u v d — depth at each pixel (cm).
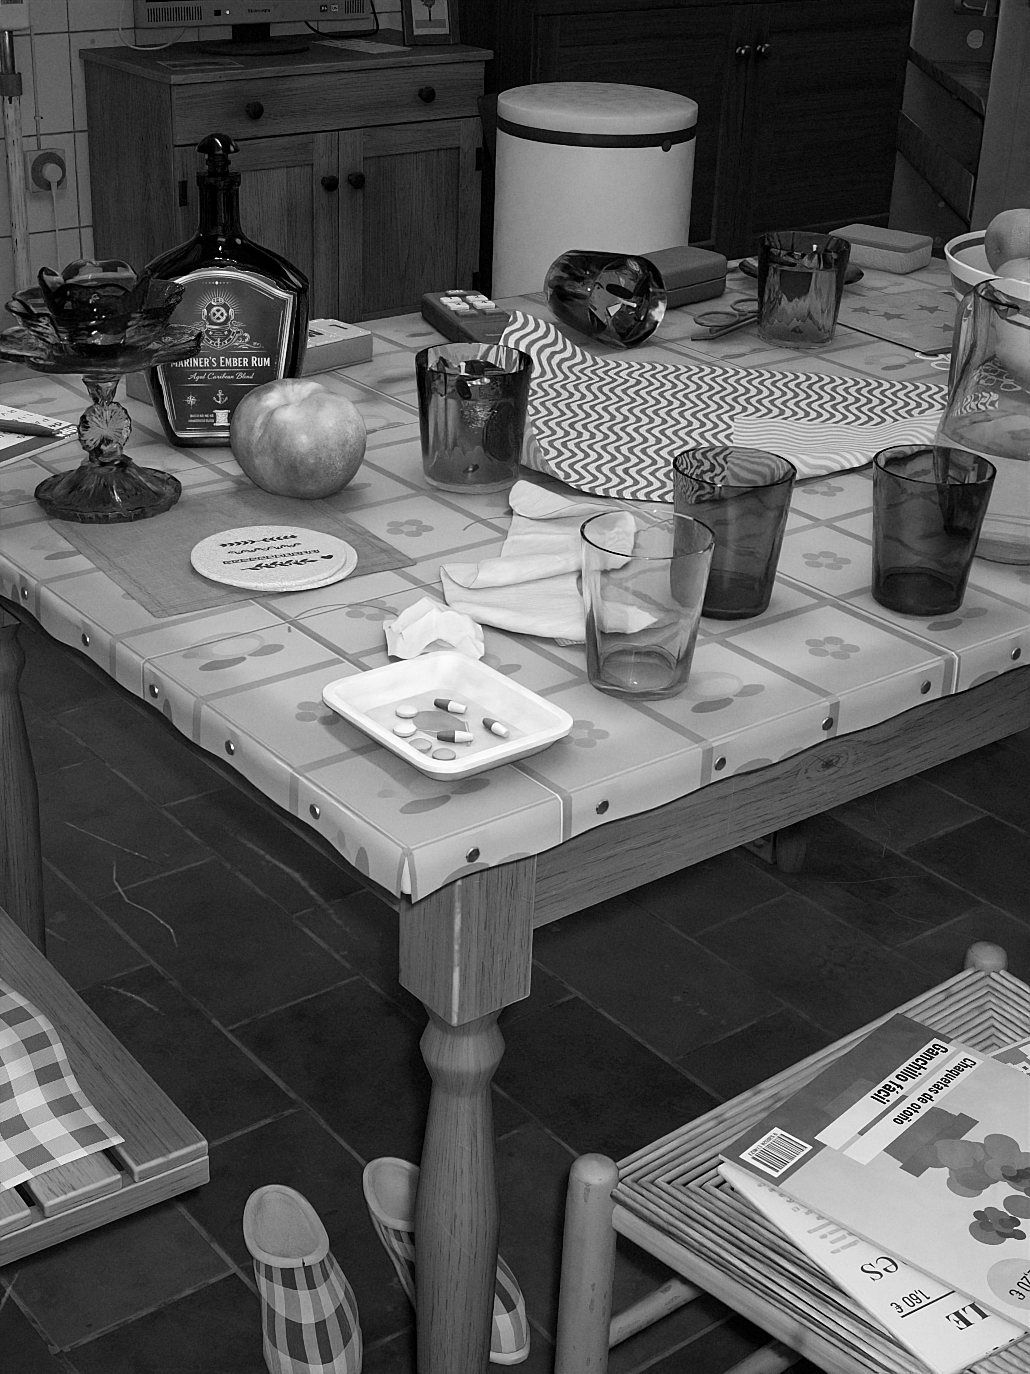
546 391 161.4
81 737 263.5
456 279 434.8
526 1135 191.7
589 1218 118.9
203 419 144.6
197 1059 200.7
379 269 421.3
